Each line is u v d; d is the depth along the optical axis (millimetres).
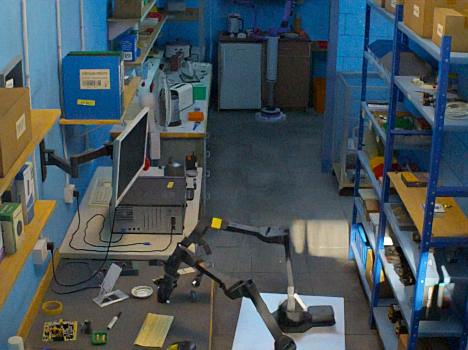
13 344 2635
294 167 7250
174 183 4103
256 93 8947
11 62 2330
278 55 8814
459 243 3363
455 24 3114
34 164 3190
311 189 6719
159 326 3076
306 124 8601
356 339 4432
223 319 4642
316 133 8285
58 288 3370
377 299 4505
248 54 8781
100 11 4893
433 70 4331
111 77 3675
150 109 5028
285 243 3165
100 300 3248
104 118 3747
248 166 7260
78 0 4147
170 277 2962
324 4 9118
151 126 5075
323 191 6677
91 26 4582
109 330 3052
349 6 6561
